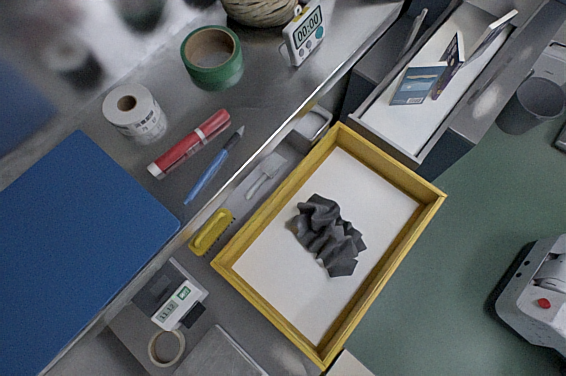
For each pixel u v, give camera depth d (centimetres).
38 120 41.0
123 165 41.7
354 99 132.6
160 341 81.4
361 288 83.6
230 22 50.3
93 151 42.2
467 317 154.5
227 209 89.6
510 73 115.8
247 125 43.4
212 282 86.3
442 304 156.9
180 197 39.9
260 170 97.9
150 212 38.9
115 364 91.5
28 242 38.0
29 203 39.8
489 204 174.5
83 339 35.3
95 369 82.9
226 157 41.7
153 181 40.8
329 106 144.4
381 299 158.4
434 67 84.2
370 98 100.1
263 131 43.0
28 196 40.1
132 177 40.8
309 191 93.7
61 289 35.9
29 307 35.3
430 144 93.8
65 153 42.2
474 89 100.3
